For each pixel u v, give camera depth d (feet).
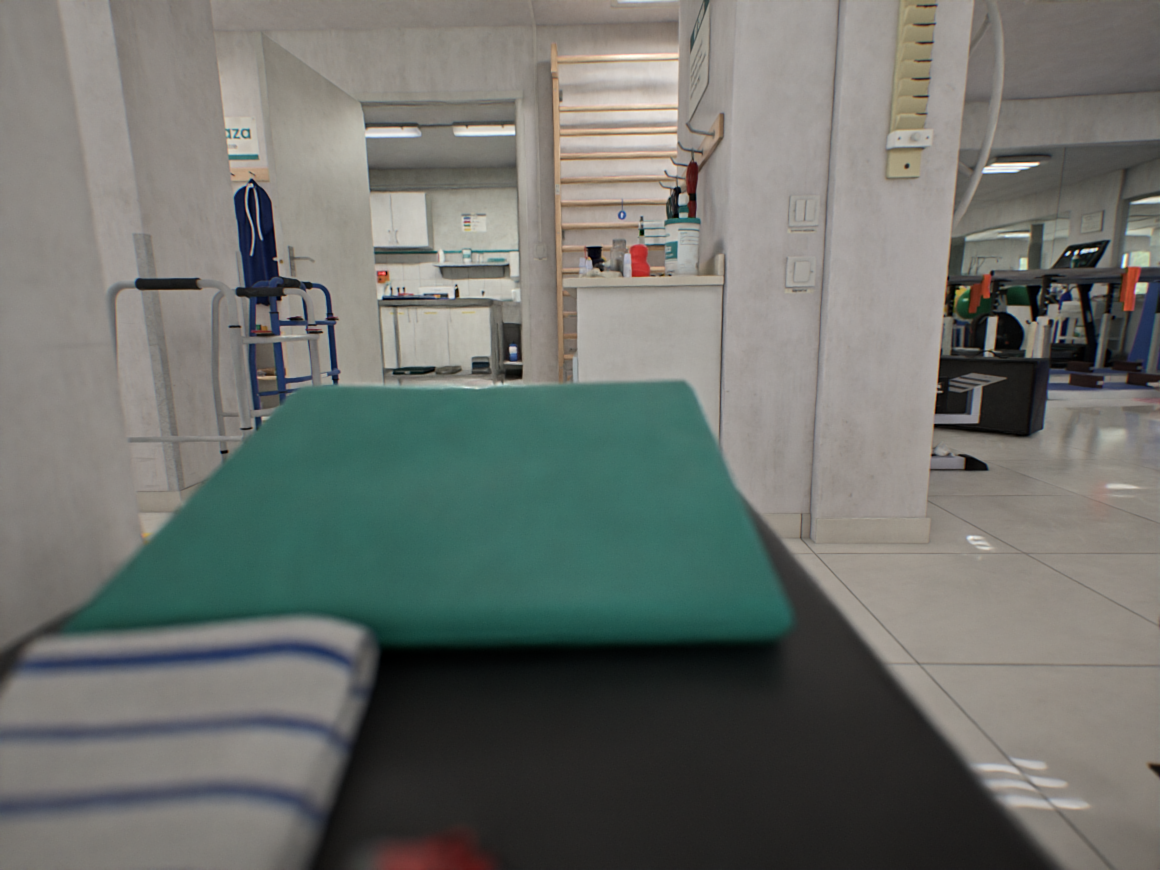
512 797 1.015
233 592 1.486
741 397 6.319
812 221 5.977
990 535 6.559
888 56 5.592
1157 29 13.885
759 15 5.703
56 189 2.566
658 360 6.401
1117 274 17.982
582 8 12.293
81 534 2.664
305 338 7.440
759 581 1.500
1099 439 11.368
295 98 10.919
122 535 2.888
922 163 5.742
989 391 11.955
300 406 2.408
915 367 6.068
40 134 2.500
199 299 8.200
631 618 1.420
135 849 0.840
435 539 1.657
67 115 2.628
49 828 0.882
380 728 1.200
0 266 2.324
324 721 1.114
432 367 20.270
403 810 0.997
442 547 1.626
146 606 1.450
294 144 10.889
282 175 10.550
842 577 5.551
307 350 11.305
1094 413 14.233
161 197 7.524
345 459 2.058
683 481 1.901
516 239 25.274
